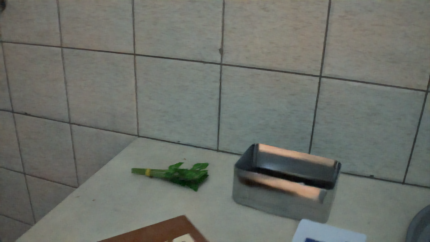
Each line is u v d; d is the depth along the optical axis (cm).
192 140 67.0
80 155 76.7
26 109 76.9
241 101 61.4
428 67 50.6
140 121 68.9
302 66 56.2
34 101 75.3
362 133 57.1
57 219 47.4
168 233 40.1
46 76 72.0
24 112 77.4
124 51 64.6
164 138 68.6
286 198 48.3
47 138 78.0
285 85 58.1
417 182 57.1
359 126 56.9
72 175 79.6
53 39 68.3
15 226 93.6
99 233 45.4
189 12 58.5
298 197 47.6
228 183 56.8
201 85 62.5
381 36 51.2
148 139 69.8
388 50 51.6
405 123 54.5
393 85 53.1
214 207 51.3
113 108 69.7
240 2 55.5
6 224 94.7
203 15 58.0
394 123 55.0
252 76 59.2
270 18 55.1
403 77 52.2
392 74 52.6
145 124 68.8
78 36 66.3
